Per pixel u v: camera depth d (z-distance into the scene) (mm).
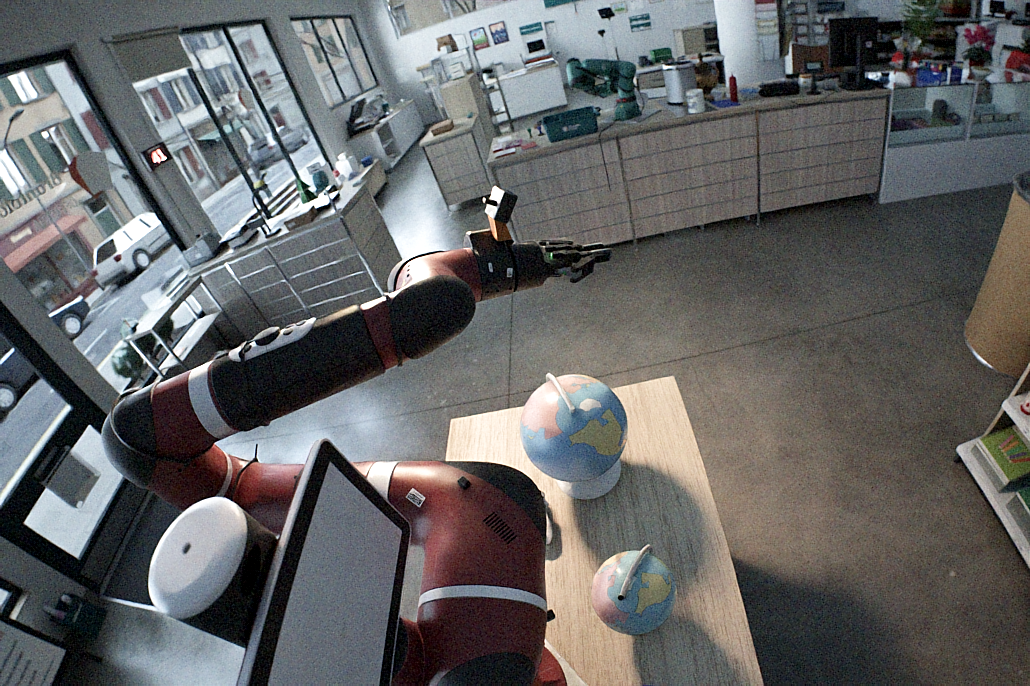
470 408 2487
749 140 2687
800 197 2945
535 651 361
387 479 491
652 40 8985
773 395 1975
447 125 4361
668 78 2753
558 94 7583
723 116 2589
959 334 1826
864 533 1359
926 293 2110
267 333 429
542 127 3195
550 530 780
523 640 354
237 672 1521
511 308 3128
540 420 729
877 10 9469
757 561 1440
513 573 397
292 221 3030
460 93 4721
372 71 8968
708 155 2774
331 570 290
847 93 2390
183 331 3466
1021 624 870
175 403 386
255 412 416
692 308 2611
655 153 2779
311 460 308
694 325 2495
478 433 1058
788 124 2591
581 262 659
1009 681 774
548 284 3234
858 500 1462
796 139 2656
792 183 2876
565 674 591
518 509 456
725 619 600
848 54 2298
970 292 1993
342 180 6153
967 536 1170
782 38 4489
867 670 1015
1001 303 1465
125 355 3013
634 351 2475
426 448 2342
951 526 1226
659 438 907
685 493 795
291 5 5604
